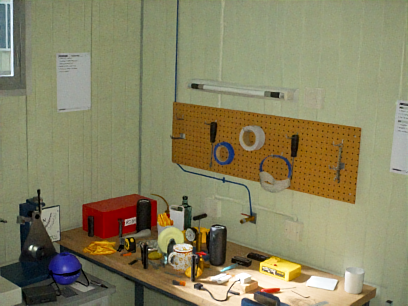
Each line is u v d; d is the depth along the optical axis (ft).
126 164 11.091
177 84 10.420
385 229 8.080
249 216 9.577
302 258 9.076
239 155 9.570
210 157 9.997
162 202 11.047
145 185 11.307
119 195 11.079
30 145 9.496
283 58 8.874
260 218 9.536
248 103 9.422
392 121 7.827
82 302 8.354
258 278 8.432
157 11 10.533
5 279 8.178
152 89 10.862
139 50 10.897
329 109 8.452
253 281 8.076
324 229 8.748
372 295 8.126
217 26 9.652
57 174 9.973
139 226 10.070
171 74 10.487
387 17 7.688
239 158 9.578
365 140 8.129
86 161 10.387
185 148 10.365
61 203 10.124
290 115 8.913
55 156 9.888
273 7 8.876
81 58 9.966
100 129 10.509
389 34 7.701
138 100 11.070
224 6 9.503
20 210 8.847
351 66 8.134
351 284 7.953
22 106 9.278
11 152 9.257
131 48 10.745
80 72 9.997
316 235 8.855
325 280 8.358
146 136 11.121
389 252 8.077
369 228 8.245
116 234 10.011
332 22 8.245
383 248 8.133
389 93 7.807
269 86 9.045
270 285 8.200
